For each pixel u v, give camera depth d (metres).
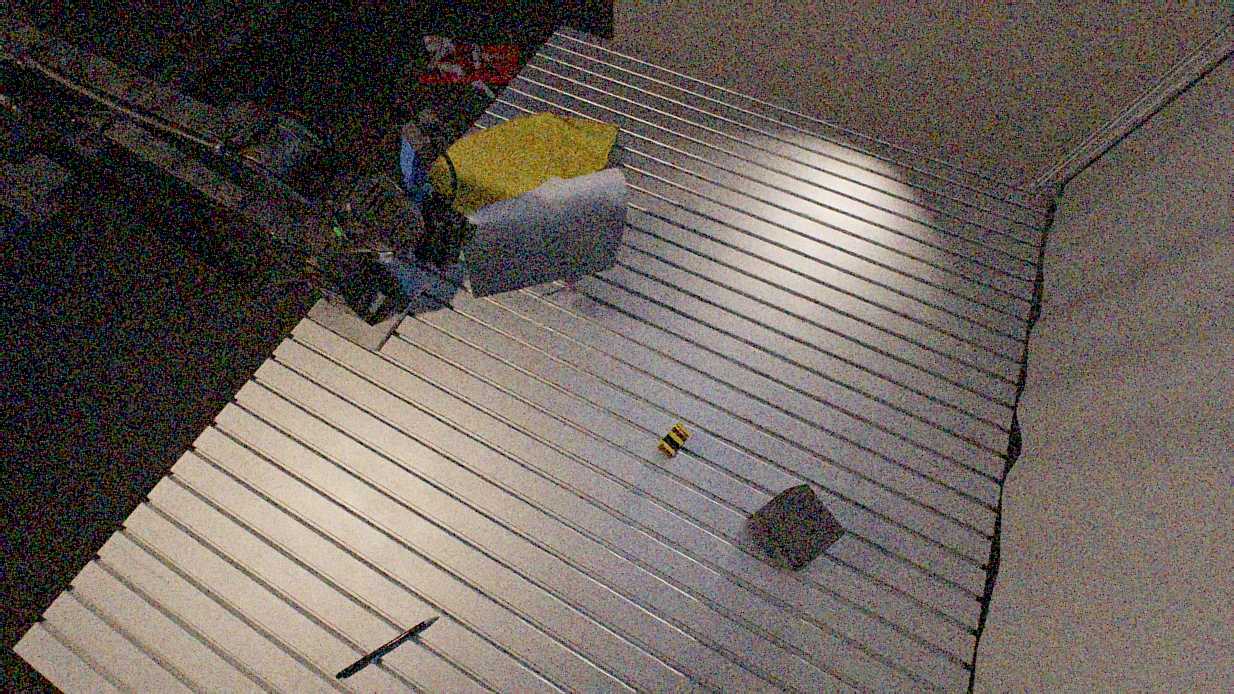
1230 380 0.476
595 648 0.612
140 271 1.788
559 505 0.685
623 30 1.716
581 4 2.461
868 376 0.765
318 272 0.641
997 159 1.492
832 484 0.695
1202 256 0.558
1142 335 0.593
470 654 0.610
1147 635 0.441
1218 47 0.655
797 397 0.751
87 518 1.422
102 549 0.664
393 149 2.042
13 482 1.467
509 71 2.240
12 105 0.528
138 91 0.434
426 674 0.601
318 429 0.734
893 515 0.677
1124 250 0.692
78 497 1.447
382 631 0.621
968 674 0.598
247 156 0.405
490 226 0.624
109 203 1.926
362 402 0.751
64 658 0.610
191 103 0.435
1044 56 1.221
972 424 0.731
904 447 0.717
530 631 0.620
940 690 0.601
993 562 1.004
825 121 1.005
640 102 1.032
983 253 0.863
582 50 1.106
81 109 0.549
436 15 2.429
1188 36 1.071
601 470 0.717
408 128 0.469
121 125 0.565
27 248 1.835
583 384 0.762
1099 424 0.603
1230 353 0.481
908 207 0.908
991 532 0.667
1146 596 0.460
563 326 0.806
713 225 0.893
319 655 0.610
